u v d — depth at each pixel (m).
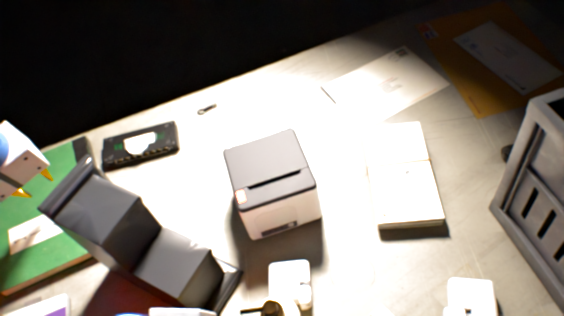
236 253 0.853
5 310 0.853
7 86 2.497
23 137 0.770
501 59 1.035
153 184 0.974
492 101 0.973
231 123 1.043
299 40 2.380
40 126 2.275
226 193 0.934
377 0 2.476
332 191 0.901
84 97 2.354
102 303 0.834
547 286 0.729
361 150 0.949
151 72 2.396
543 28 1.079
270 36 2.431
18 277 0.861
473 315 0.702
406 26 1.150
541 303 0.728
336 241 0.838
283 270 0.786
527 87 0.979
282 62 1.140
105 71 2.451
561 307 0.710
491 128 0.935
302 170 0.802
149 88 2.326
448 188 0.870
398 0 2.451
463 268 0.778
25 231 0.919
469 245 0.800
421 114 0.982
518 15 1.117
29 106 2.374
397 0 2.452
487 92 0.989
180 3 2.720
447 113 0.973
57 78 2.474
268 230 0.841
